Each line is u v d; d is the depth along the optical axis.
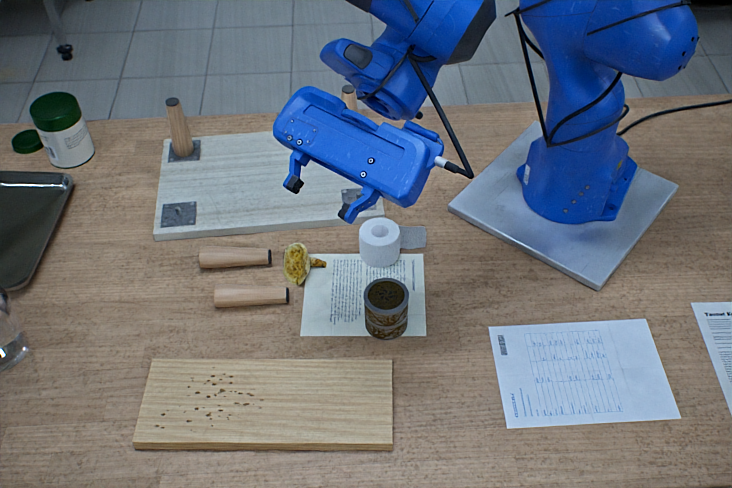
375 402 1.053
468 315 1.175
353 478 1.000
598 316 1.173
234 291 1.167
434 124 1.482
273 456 1.021
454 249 1.266
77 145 1.378
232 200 1.319
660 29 0.997
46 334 1.155
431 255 1.257
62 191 1.359
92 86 3.008
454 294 1.203
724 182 1.370
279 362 1.097
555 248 1.244
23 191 1.360
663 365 1.113
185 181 1.352
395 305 1.103
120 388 1.092
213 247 1.226
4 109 2.914
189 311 1.183
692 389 1.087
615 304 1.188
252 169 1.372
